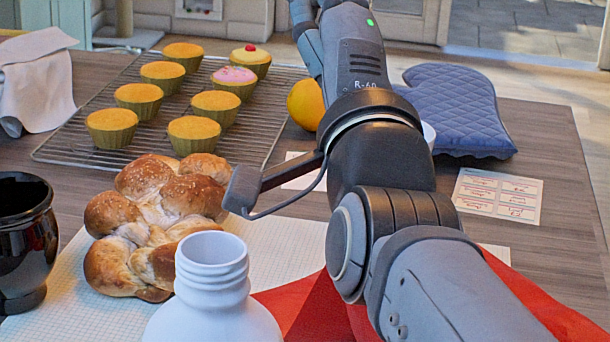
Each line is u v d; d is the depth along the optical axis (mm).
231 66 1199
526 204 934
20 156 975
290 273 786
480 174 998
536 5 5500
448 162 1024
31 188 716
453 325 342
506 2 5511
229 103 1028
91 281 722
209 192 783
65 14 3060
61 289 739
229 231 849
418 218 446
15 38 1154
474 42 4637
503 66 4291
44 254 680
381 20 4489
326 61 546
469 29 4864
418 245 402
